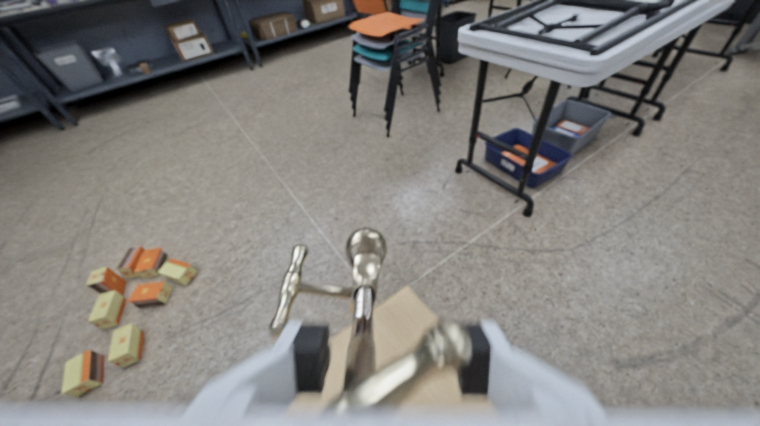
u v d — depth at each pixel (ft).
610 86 7.837
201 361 3.881
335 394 1.242
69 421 0.190
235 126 8.391
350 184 6.096
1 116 8.679
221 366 3.811
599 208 4.998
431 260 4.612
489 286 4.211
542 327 3.749
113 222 6.010
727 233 4.421
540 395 0.232
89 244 5.633
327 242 5.077
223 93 10.176
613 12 4.209
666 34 3.730
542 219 4.957
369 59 6.838
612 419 0.185
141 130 8.816
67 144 8.662
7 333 4.464
